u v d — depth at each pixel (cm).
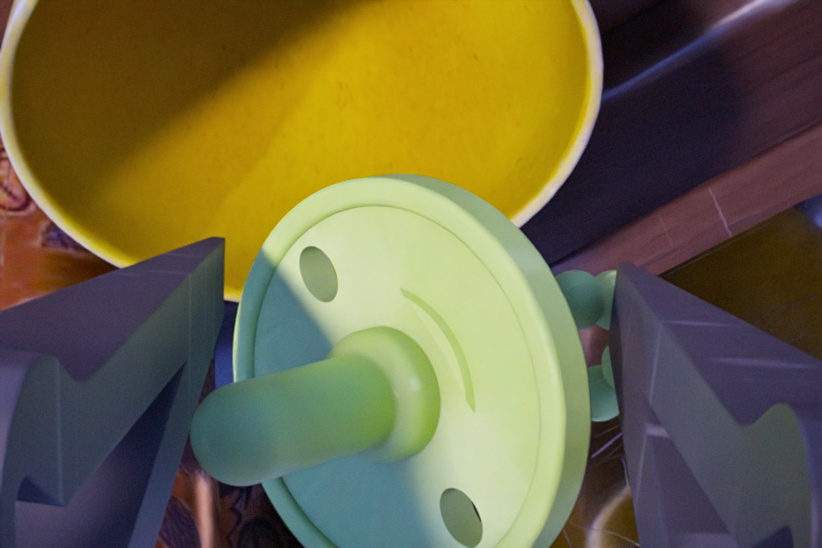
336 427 19.6
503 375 19.9
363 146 36.7
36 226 36.5
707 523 18.7
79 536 18.3
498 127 35.1
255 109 37.0
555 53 33.4
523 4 34.3
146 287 19.0
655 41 39.2
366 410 19.9
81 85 34.4
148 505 18.9
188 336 19.9
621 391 20.8
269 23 37.6
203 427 18.9
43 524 18.4
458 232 19.9
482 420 20.1
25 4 29.4
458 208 19.9
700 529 18.7
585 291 21.2
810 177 37.2
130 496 18.7
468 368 20.2
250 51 37.4
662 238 38.7
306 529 22.0
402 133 36.5
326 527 21.9
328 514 21.8
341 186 20.9
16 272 35.6
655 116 40.1
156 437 19.2
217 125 36.6
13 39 29.9
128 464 18.9
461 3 36.1
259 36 37.5
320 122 37.0
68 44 34.0
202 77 36.8
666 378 18.7
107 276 19.3
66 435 15.6
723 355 17.9
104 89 35.0
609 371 23.2
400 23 37.1
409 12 37.0
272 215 36.1
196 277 20.0
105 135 34.8
